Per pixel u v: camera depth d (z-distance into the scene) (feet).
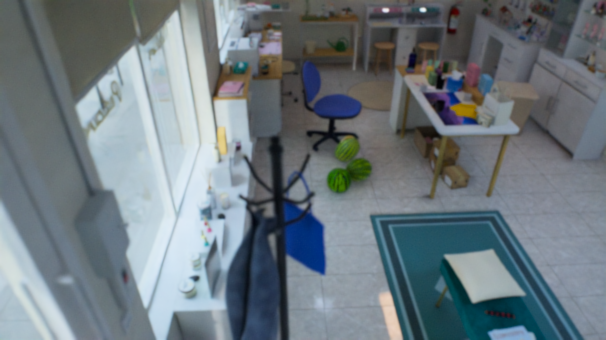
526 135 16.097
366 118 17.336
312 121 17.130
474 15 21.871
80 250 4.233
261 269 5.041
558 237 11.332
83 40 5.194
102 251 4.349
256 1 21.007
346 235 11.461
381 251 10.922
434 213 12.195
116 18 6.240
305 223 5.420
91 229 4.170
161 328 7.156
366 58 21.409
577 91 14.179
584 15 14.306
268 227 4.938
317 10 21.393
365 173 13.165
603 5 13.787
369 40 20.758
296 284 10.039
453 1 21.419
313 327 9.041
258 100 15.155
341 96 15.153
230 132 12.543
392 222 11.875
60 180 3.898
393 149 15.254
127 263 5.452
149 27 7.769
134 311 5.635
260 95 15.047
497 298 7.882
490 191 12.728
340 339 8.792
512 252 10.853
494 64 20.448
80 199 4.268
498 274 8.012
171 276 8.134
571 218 11.989
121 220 4.764
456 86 13.391
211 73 12.012
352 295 9.756
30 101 3.463
